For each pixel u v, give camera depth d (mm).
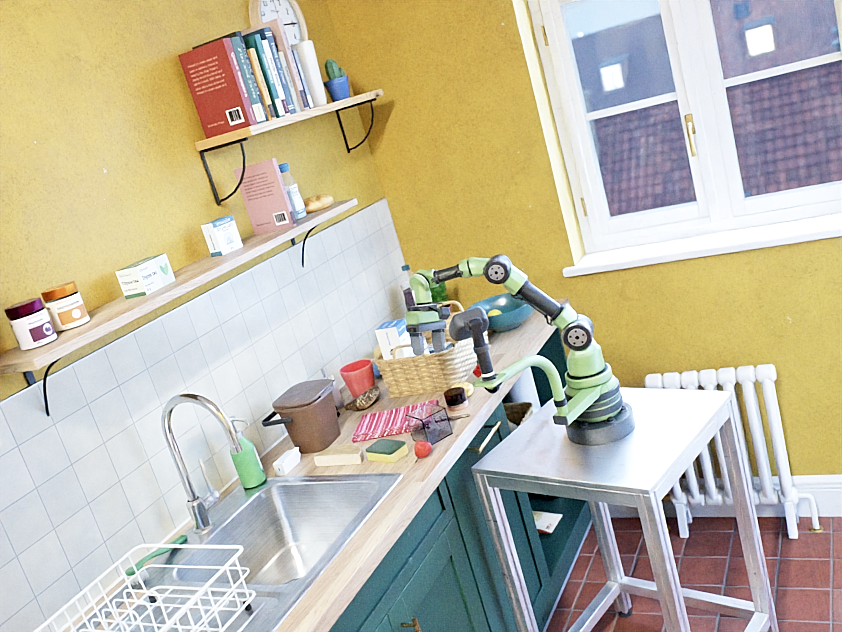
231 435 1916
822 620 2481
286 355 2590
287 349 2598
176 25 2355
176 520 2122
